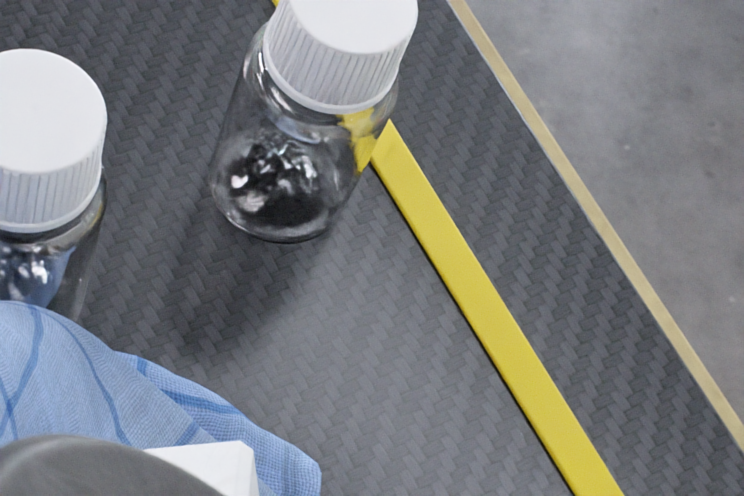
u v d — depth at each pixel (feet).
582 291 1.588
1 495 0.373
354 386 1.489
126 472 0.425
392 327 1.524
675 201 5.800
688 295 5.644
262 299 1.506
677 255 5.704
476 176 1.617
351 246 1.551
